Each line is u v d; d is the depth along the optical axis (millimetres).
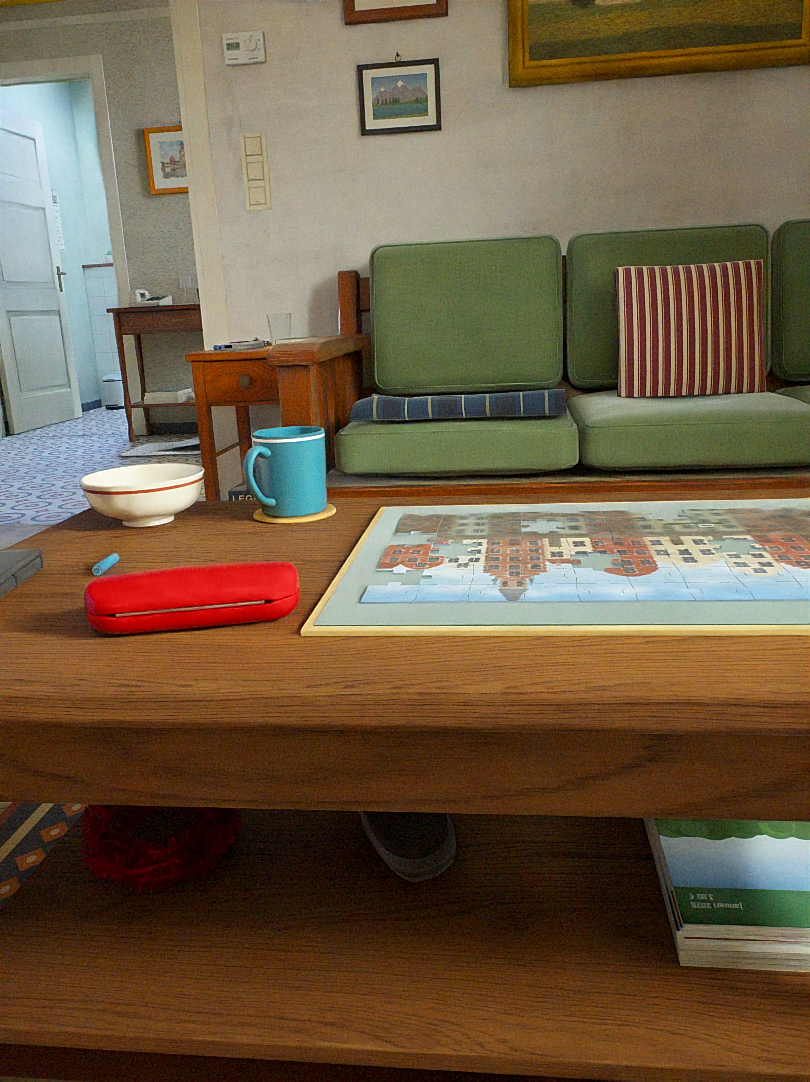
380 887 851
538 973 732
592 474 2041
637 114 2535
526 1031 675
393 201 2674
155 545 913
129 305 5053
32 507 3474
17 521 3237
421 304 2495
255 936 792
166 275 5243
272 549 875
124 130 5058
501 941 771
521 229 2652
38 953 784
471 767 608
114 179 5128
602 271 2424
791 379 2423
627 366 2272
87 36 4951
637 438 1921
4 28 4981
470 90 2570
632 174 2577
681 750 586
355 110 2621
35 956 780
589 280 2434
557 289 2465
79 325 7087
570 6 2464
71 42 4970
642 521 882
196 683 566
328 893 846
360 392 2659
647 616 626
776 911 737
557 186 2609
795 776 582
